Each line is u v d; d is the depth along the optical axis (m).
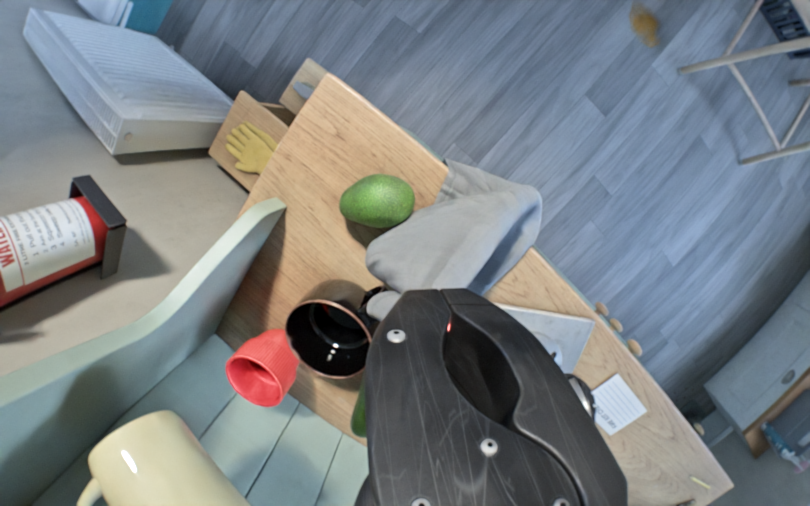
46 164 0.396
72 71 0.470
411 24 1.001
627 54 0.905
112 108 0.489
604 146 1.041
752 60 0.760
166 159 0.721
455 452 0.065
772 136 0.686
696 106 0.906
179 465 0.141
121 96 0.541
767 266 1.034
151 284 0.459
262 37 1.076
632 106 0.969
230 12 1.046
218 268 0.298
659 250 1.129
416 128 1.132
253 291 0.417
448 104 1.086
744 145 0.899
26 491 0.116
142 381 0.277
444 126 1.115
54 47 0.453
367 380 0.084
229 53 1.112
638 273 1.177
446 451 0.065
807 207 0.884
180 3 1.041
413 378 0.085
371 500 0.063
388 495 0.056
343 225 0.365
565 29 0.920
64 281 0.326
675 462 0.431
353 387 0.448
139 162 0.630
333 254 0.379
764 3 0.622
